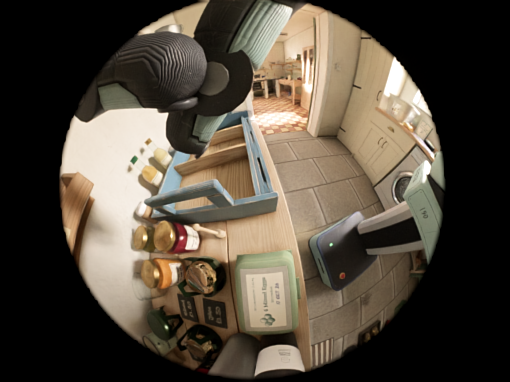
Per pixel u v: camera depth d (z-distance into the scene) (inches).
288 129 70.23
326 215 34.86
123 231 5.92
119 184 6.48
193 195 5.02
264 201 6.97
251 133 14.83
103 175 4.25
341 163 46.47
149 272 4.05
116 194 5.94
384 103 15.13
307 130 66.40
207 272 5.81
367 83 16.18
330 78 26.73
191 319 4.07
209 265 6.47
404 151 12.63
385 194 26.10
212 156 11.82
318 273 24.45
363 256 16.08
